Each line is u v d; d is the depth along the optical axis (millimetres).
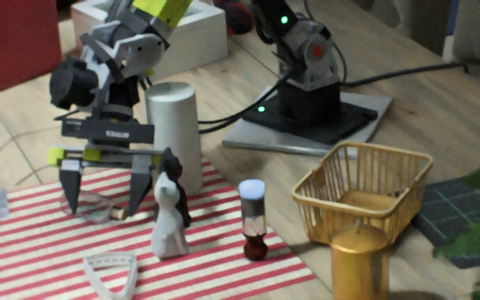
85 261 1630
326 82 1956
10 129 2058
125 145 1755
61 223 1764
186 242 1676
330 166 1729
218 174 1872
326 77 1952
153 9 1753
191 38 2227
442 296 1550
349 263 1457
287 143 1934
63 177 1739
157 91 1780
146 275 1627
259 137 1958
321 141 1927
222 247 1681
